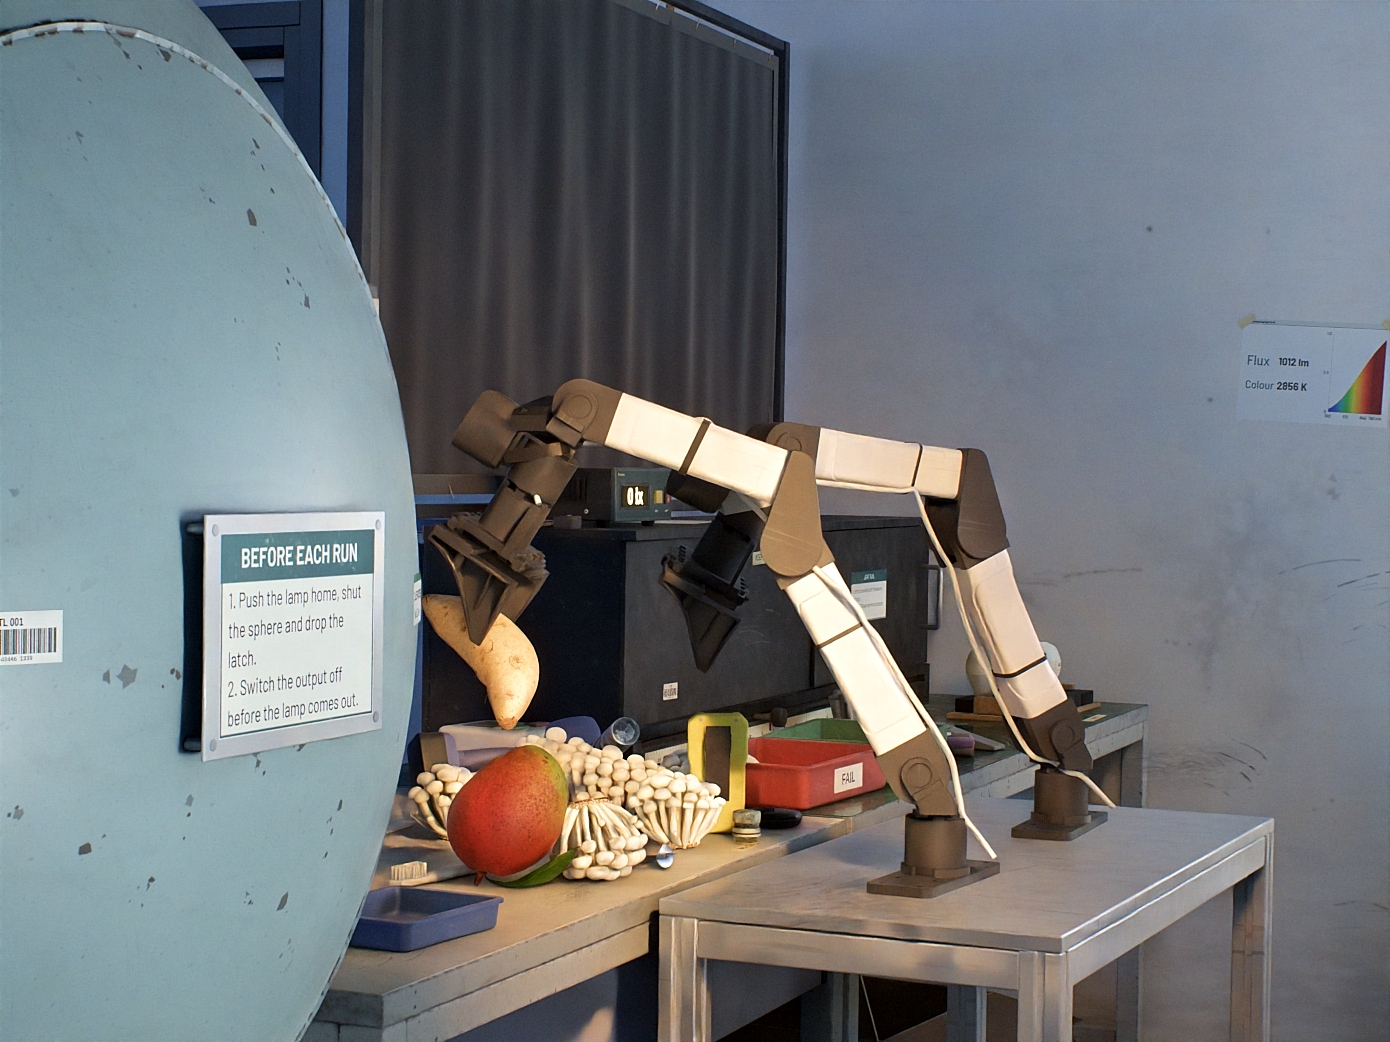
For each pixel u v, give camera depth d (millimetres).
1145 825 3023
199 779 1145
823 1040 3002
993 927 2335
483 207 3646
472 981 2135
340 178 5228
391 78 3409
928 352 4758
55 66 1151
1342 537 4477
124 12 1230
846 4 4808
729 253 4565
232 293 1194
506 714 2530
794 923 2404
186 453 1137
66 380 1085
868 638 2560
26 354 1073
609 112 4053
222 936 1192
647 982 2543
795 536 2538
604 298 4067
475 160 3619
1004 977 2320
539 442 2567
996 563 2908
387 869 2603
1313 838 4504
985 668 2965
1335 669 4485
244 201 1236
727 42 4516
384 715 1323
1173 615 4592
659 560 3533
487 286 3674
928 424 4760
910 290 4769
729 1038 4206
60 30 1169
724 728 2869
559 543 3464
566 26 3900
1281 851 4526
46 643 1065
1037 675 2940
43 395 1075
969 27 4718
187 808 1142
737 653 3817
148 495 1113
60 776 1077
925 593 4664
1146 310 4601
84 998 1120
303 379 1235
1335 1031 4495
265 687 1169
